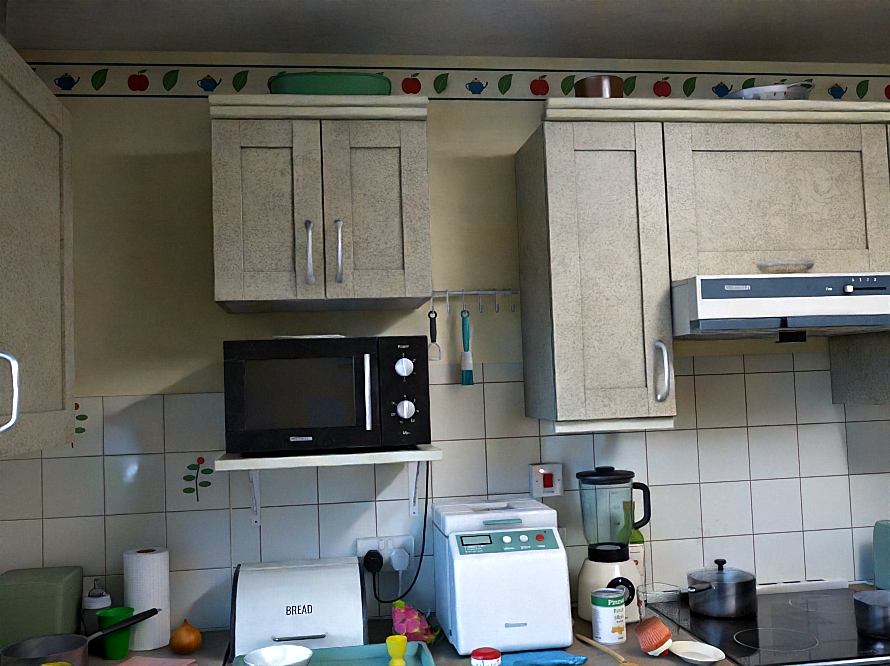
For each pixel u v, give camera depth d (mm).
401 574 2330
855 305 2059
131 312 2282
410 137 2078
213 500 2279
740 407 2492
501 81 2459
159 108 2324
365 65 2408
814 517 2503
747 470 2483
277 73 2373
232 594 2051
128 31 2201
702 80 2544
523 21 2229
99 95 2304
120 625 1984
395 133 2074
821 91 2595
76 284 2267
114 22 2145
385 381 1973
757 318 2052
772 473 2493
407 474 2349
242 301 2020
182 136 2328
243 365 1931
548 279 2125
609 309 2129
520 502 2248
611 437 2434
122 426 2258
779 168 2214
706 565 2449
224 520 2280
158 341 2287
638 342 2134
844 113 2211
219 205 2006
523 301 2383
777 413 2506
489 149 2443
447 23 2225
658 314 2137
